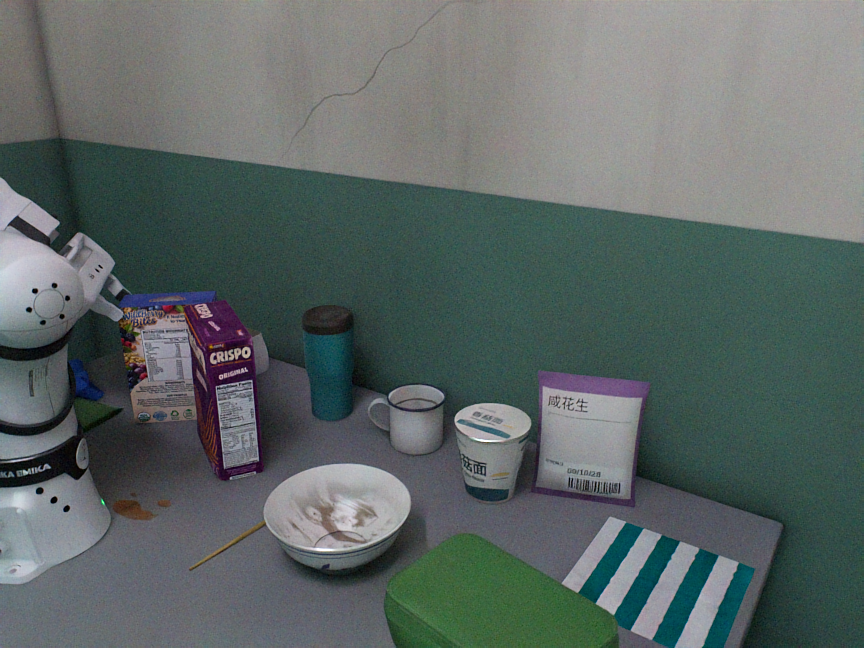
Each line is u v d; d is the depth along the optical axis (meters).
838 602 0.938
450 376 1.189
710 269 0.900
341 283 1.263
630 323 0.982
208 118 1.327
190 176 1.402
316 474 0.917
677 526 0.931
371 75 1.098
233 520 0.940
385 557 0.874
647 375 0.991
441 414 1.086
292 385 1.305
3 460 0.813
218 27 1.244
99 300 1.064
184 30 1.293
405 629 0.711
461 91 1.021
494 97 0.995
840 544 0.914
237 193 1.342
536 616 0.685
